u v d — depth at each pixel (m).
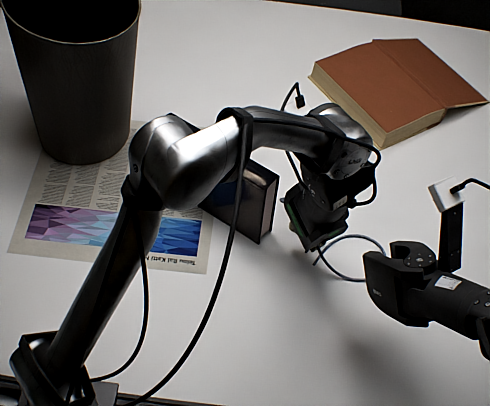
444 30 1.602
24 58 1.089
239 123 0.689
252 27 1.550
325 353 1.061
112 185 1.239
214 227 1.197
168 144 0.670
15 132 1.305
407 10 3.212
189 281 1.126
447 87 1.429
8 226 1.168
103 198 1.219
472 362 1.064
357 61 1.434
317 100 1.413
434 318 0.890
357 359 1.058
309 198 0.945
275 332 1.079
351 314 1.107
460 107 1.434
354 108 1.370
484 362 1.065
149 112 1.359
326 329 1.088
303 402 1.009
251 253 1.168
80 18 1.239
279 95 1.414
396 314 0.955
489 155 1.352
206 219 1.206
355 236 1.201
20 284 1.099
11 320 1.057
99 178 1.247
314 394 1.018
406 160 1.326
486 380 1.046
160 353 1.043
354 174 0.862
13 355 0.855
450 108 1.429
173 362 1.035
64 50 1.024
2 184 1.224
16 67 1.421
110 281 0.744
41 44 1.029
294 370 1.040
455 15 3.223
